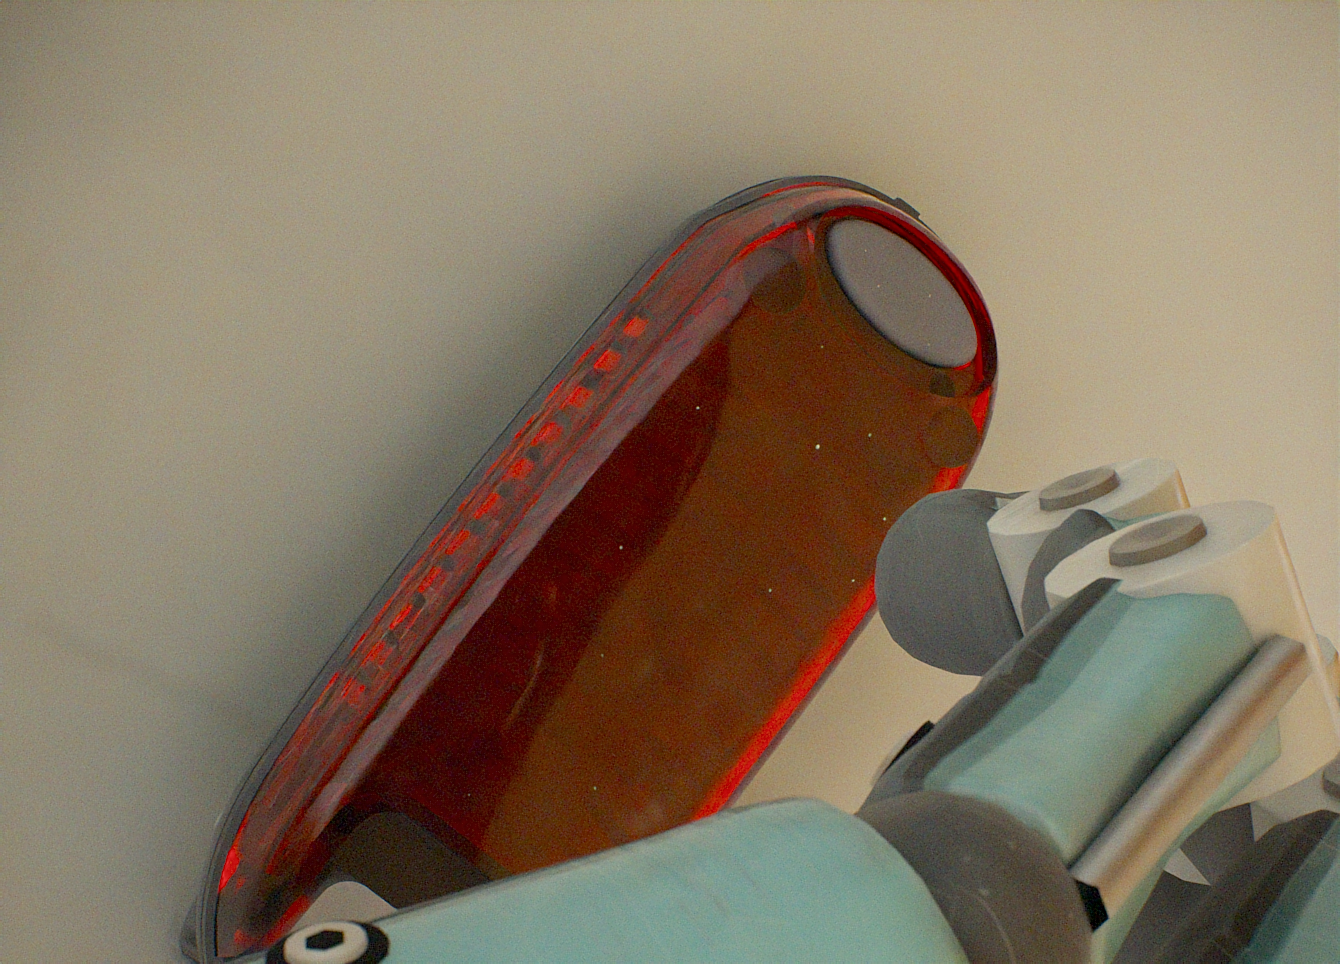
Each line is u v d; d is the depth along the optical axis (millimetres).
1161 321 267
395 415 249
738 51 253
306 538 249
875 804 108
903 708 266
